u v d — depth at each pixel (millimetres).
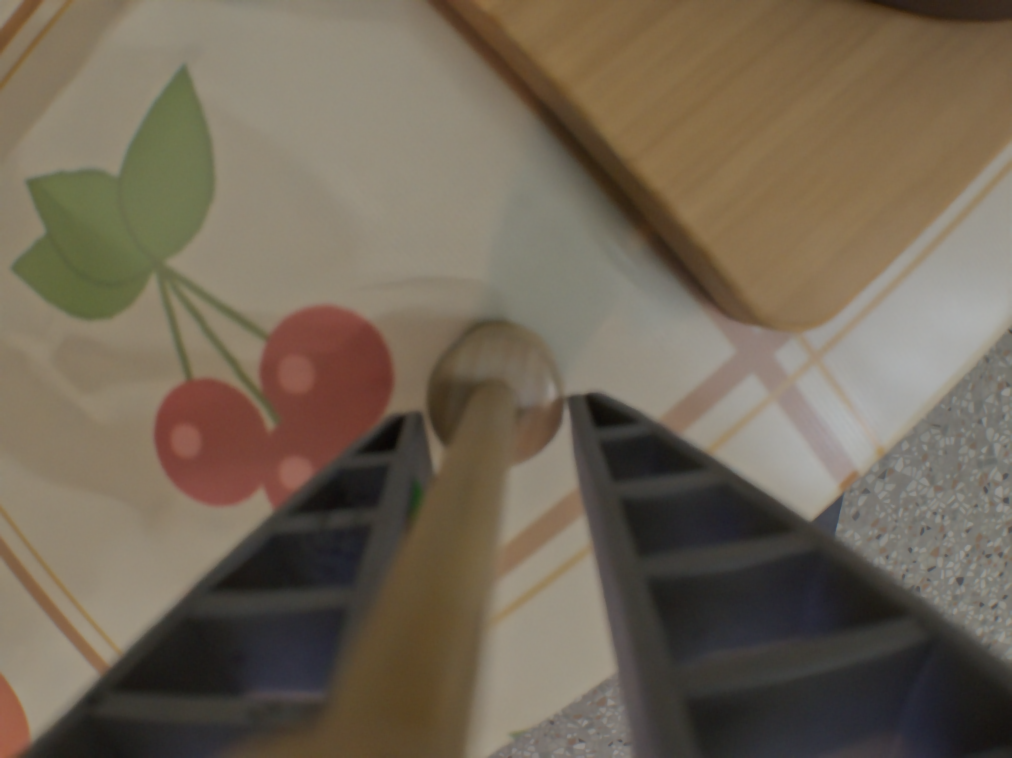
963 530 875
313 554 69
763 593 56
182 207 118
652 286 115
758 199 95
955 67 90
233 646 57
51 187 118
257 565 66
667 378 117
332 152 115
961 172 92
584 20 93
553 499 122
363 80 113
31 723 138
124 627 131
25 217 119
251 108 114
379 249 117
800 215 95
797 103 93
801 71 92
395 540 66
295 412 122
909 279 112
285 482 124
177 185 117
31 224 120
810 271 96
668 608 56
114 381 123
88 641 133
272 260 118
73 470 126
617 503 65
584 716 944
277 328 120
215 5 112
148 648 51
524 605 125
